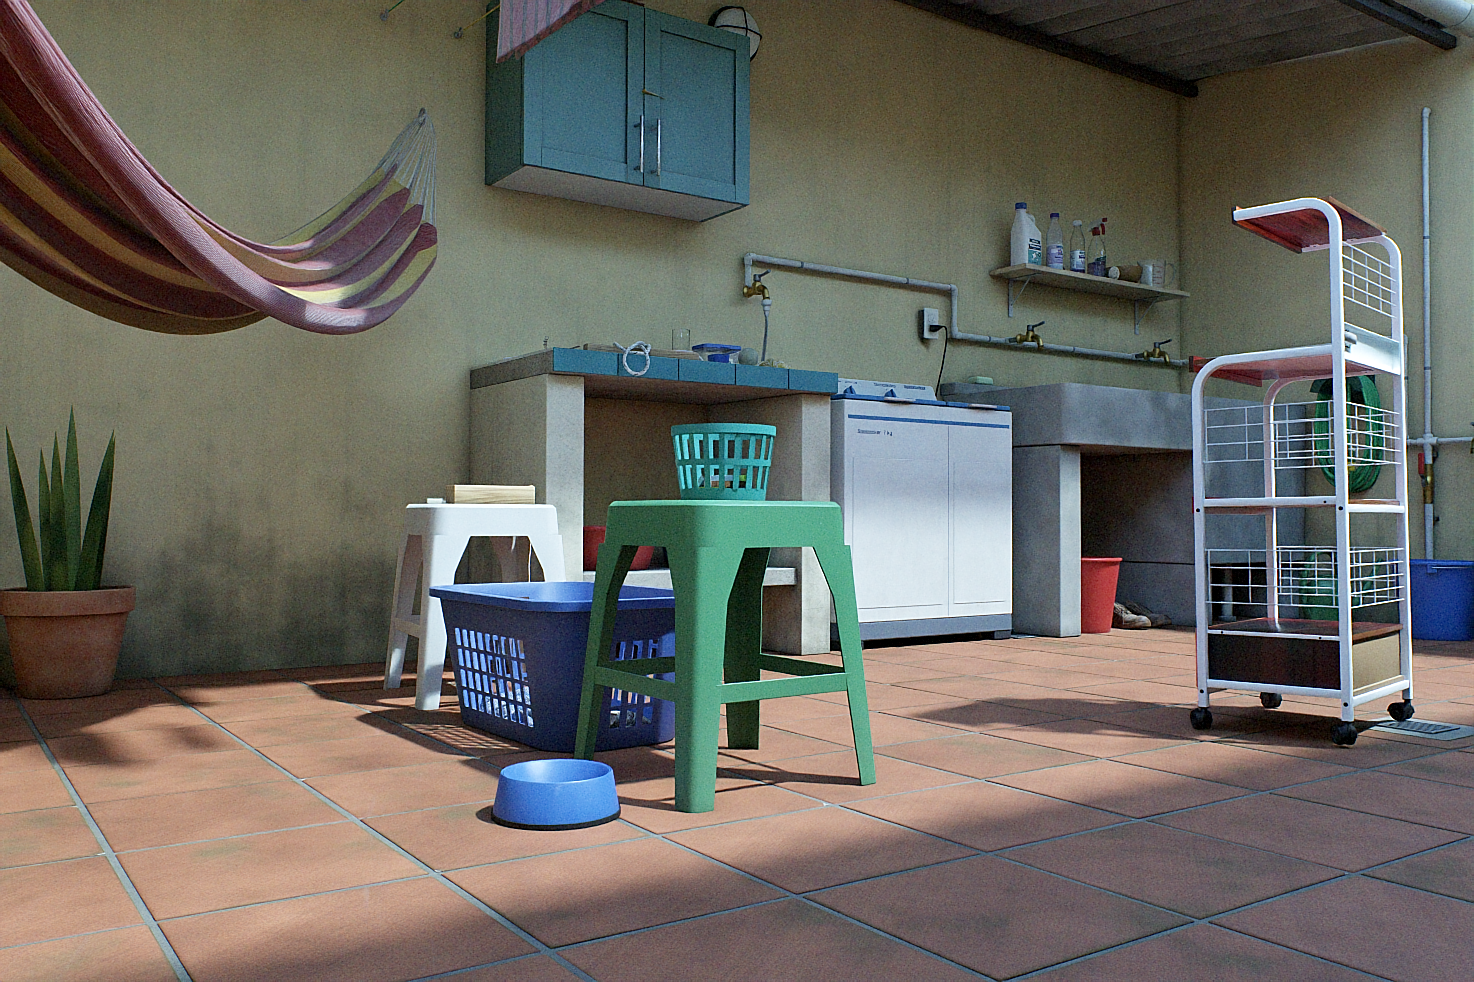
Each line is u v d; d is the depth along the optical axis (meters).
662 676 2.176
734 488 1.873
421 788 1.833
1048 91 5.033
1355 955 1.152
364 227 2.846
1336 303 2.203
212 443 3.144
